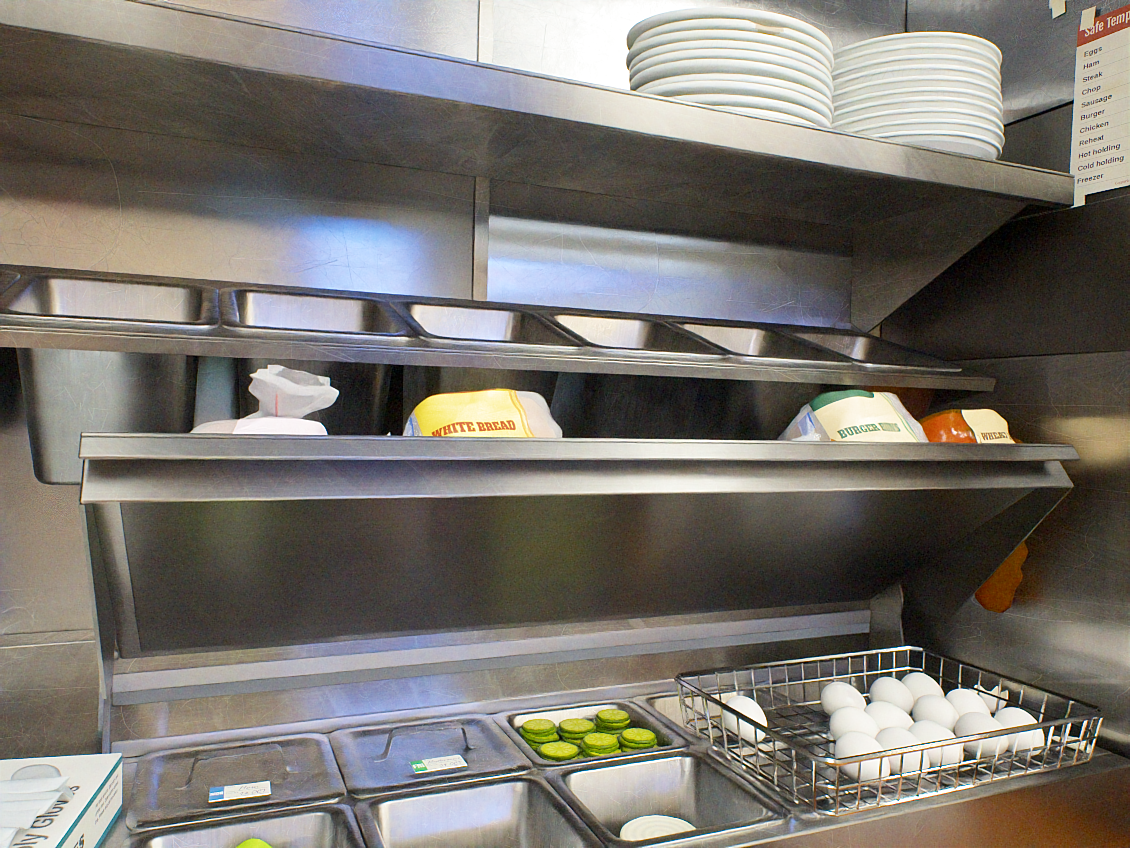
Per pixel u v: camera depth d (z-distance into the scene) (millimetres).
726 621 1095
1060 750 905
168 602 732
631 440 699
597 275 1062
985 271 1072
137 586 695
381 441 618
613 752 887
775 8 1152
